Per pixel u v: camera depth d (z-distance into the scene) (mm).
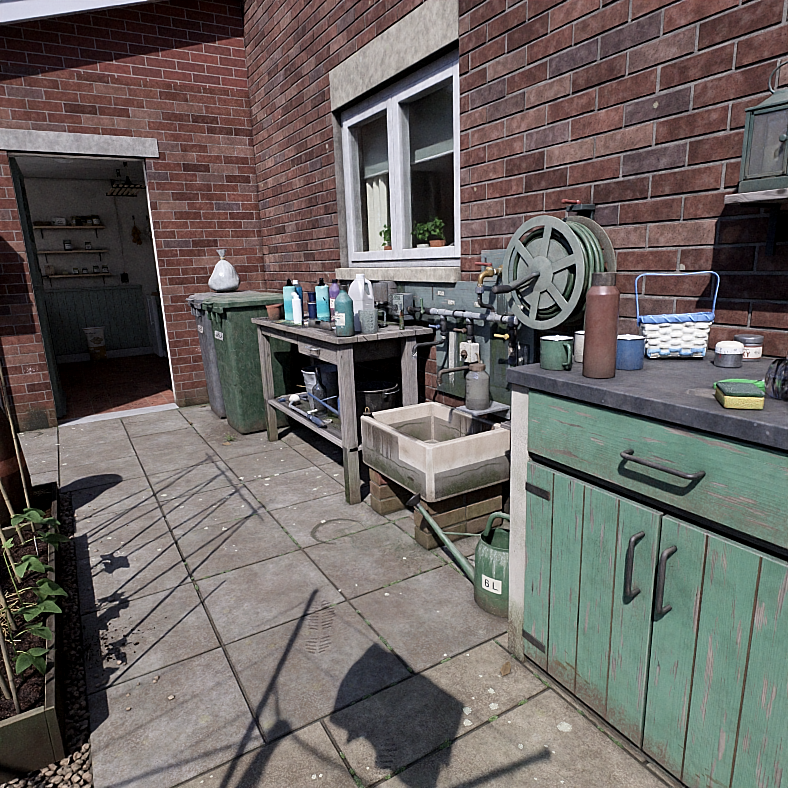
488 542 2037
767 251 1457
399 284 3069
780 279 1469
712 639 1129
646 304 1817
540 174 2117
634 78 1734
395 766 1363
